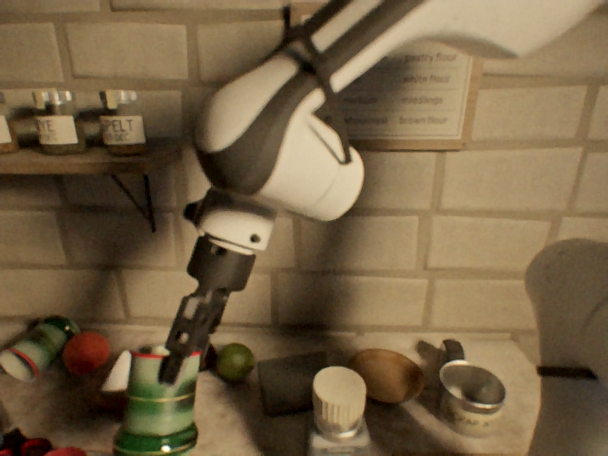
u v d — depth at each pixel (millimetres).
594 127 675
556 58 638
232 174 282
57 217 803
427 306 829
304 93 261
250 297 844
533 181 716
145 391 393
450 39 262
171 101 702
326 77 255
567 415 337
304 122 284
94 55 679
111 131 593
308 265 804
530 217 744
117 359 778
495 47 271
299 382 674
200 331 397
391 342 828
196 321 367
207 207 408
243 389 695
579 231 746
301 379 686
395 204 748
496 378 623
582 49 631
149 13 653
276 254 802
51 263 843
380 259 792
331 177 331
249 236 401
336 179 337
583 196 722
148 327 890
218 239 407
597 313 297
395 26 243
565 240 385
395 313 837
